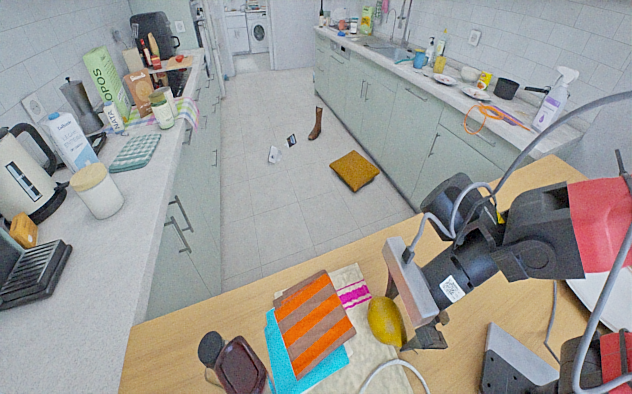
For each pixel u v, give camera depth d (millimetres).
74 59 975
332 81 2894
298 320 364
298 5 4167
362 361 334
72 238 507
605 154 923
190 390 305
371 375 317
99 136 821
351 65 2340
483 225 225
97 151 768
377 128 2088
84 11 1083
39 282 379
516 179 667
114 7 1427
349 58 2353
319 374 308
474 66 1542
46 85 787
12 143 470
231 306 394
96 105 1116
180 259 756
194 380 314
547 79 1121
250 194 1977
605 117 899
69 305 394
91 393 303
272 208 1861
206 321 374
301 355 328
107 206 545
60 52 882
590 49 902
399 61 1679
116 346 354
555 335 348
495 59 1387
